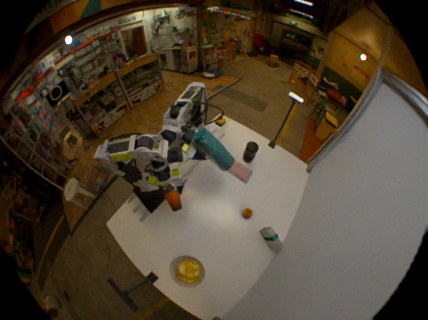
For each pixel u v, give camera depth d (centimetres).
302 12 222.3
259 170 87.5
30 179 60.7
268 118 235.6
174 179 51.4
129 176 52.4
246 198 77.0
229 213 72.2
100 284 71.8
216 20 433.9
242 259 56.8
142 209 72.1
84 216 125.2
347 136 46.1
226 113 240.1
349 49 148.2
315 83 231.7
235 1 211.2
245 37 449.3
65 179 156.0
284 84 343.1
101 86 166.0
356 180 28.5
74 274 62.2
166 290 44.8
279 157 93.4
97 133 210.8
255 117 235.5
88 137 218.8
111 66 262.1
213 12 379.4
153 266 52.9
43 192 93.7
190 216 71.2
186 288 46.7
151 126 223.7
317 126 226.6
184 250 60.0
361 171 26.9
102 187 153.0
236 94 282.1
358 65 159.6
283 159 92.4
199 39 269.1
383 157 15.5
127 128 224.5
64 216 115.0
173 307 75.5
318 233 36.2
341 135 51.3
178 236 64.4
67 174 162.8
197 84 60.0
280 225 66.3
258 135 105.5
